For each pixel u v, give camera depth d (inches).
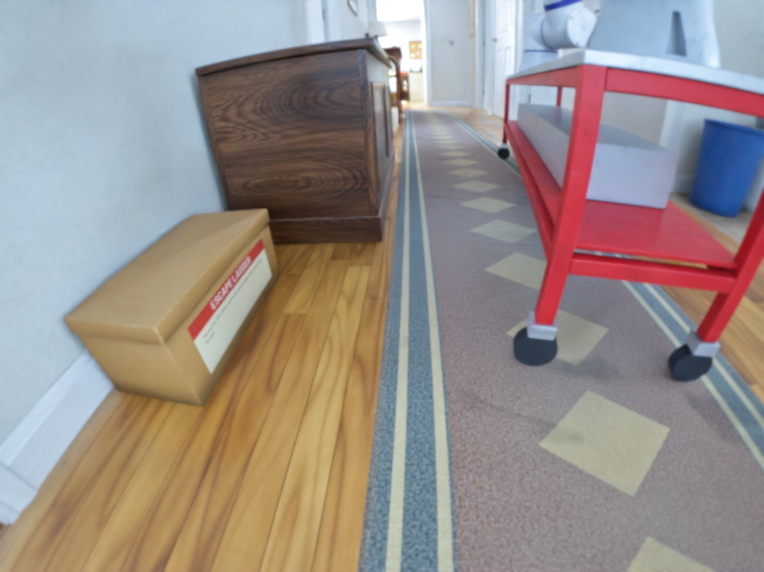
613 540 9.94
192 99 28.70
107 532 11.03
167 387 17.43
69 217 16.62
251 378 20.08
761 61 32.25
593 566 9.29
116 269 20.80
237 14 34.84
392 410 17.43
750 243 11.07
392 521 12.26
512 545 10.75
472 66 192.66
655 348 18.70
